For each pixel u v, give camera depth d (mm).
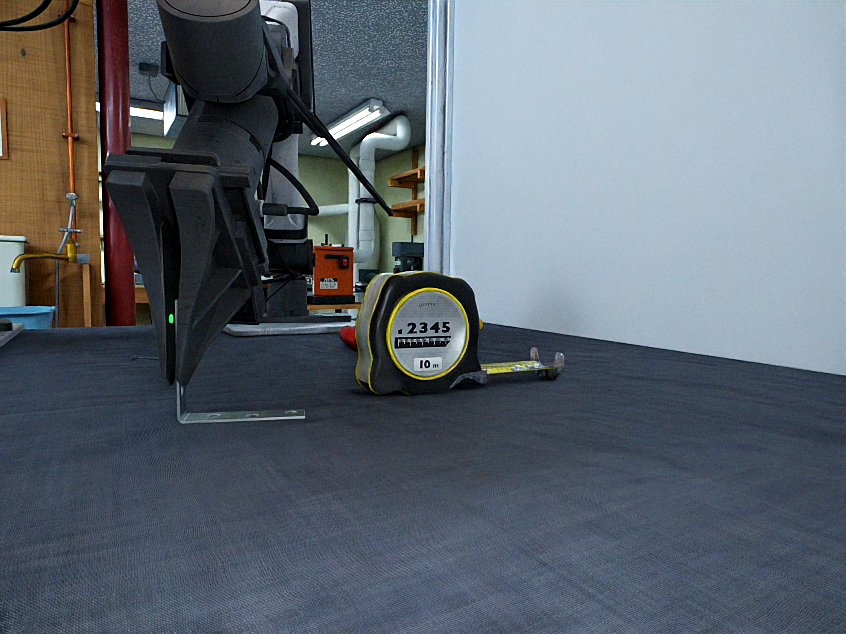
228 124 349
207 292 336
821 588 163
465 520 204
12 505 211
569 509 215
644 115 704
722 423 344
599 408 377
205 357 567
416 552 180
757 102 582
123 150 1984
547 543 187
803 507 220
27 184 1841
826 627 145
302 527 196
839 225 520
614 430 325
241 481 238
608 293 762
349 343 626
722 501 225
